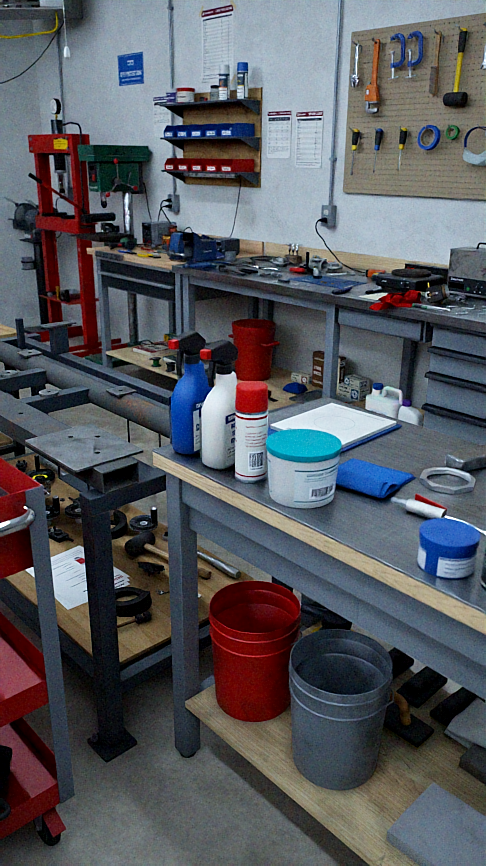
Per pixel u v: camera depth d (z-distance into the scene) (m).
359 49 3.681
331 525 1.286
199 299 4.414
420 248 3.723
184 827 1.692
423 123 3.516
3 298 6.377
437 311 2.909
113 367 5.362
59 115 5.937
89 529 1.670
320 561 1.313
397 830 1.429
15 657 1.613
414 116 3.543
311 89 3.992
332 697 1.449
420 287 3.297
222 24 4.362
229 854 1.628
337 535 1.252
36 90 6.075
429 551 1.128
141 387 2.432
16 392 3.299
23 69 5.956
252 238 4.614
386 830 1.461
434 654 1.187
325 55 3.871
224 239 4.440
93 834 1.672
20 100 6.008
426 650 1.198
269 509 1.356
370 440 1.677
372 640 1.612
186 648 1.754
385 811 1.503
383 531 1.267
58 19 5.621
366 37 3.635
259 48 4.197
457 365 2.920
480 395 2.875
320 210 4.149
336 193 4.036
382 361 4.079
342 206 4.027
